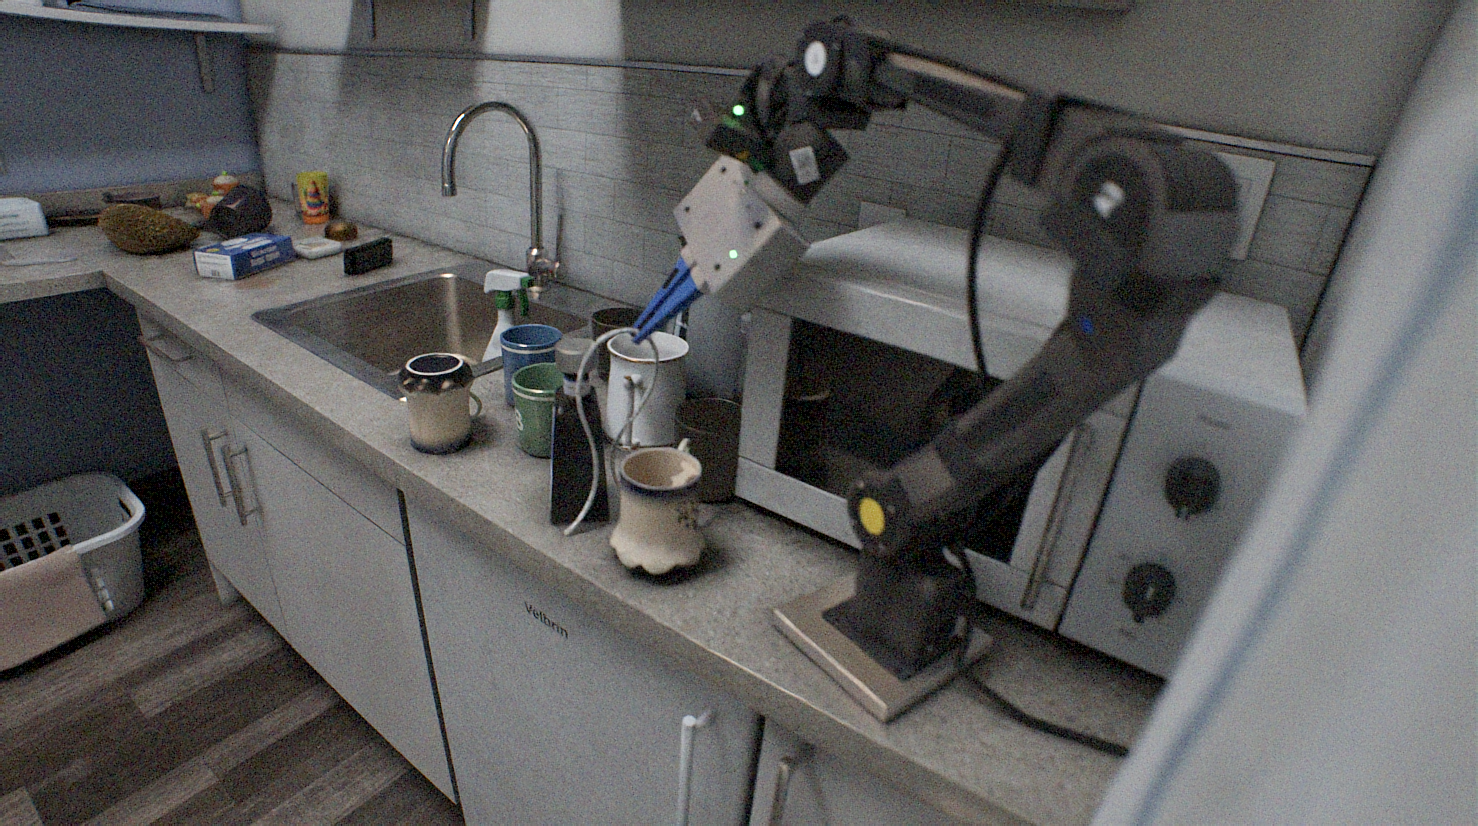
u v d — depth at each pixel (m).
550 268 1.361
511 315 1.213
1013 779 0.501
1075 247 0.364
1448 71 0.564
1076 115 0.351
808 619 0.621
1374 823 0.098
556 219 1.428
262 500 1.304
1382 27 0.666
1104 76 0.825
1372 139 0.696
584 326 1.301
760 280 0.605
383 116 1.661
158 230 1.478
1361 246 0.649
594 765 0.867
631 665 0.746
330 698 1.581
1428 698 0.092
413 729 1.216
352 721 1.532
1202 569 0.533
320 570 1.227
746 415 0.750
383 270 1.485
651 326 0.672
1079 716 0.557
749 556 0.723
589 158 1.329
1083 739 0.528
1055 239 0.373
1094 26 0.812
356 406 0.937
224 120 1.992
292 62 1.834
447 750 1.167
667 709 0.736
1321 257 0.748
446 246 1.666
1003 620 0.659
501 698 0.954
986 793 0.489
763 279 0.605
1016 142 0.380
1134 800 0.249
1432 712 0.091
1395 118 0.681
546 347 0.933
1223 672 0.186
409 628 1.066
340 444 0.906
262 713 1.518
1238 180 0.765
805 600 0.643
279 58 1.867
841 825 0.645
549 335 0.990
